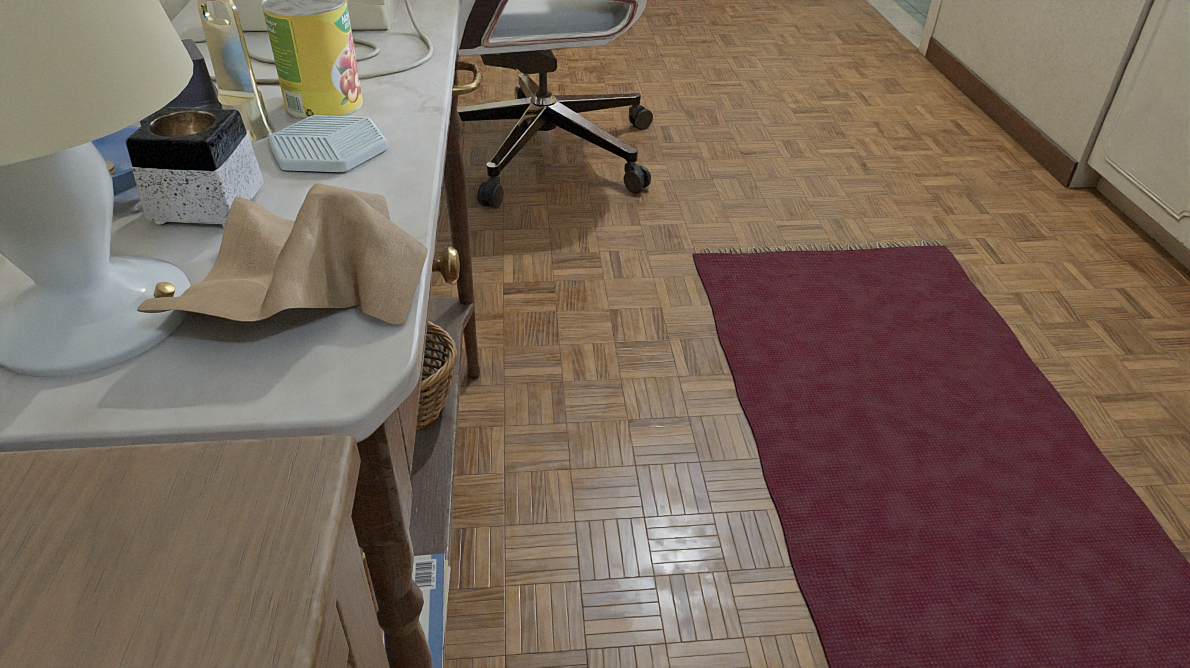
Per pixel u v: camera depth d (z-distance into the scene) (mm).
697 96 2881
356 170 737
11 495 369
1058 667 1238
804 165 2494
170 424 489
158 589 333
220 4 979
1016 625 1292
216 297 538
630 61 3126
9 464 383
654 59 3146
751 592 1336
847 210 2290
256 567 342
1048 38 2480
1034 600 1328
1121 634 1283
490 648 1252
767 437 1599
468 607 1306
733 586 1344
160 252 630
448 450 1307
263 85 880
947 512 1463
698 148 2569
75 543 350
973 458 1566
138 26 442
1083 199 2362
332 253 574
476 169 2436
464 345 1807
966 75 2919
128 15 436
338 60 792
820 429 1617
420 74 911
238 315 521
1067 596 1335
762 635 1277
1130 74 2177
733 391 1707
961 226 2235
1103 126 2286
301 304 530
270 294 522
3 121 394
